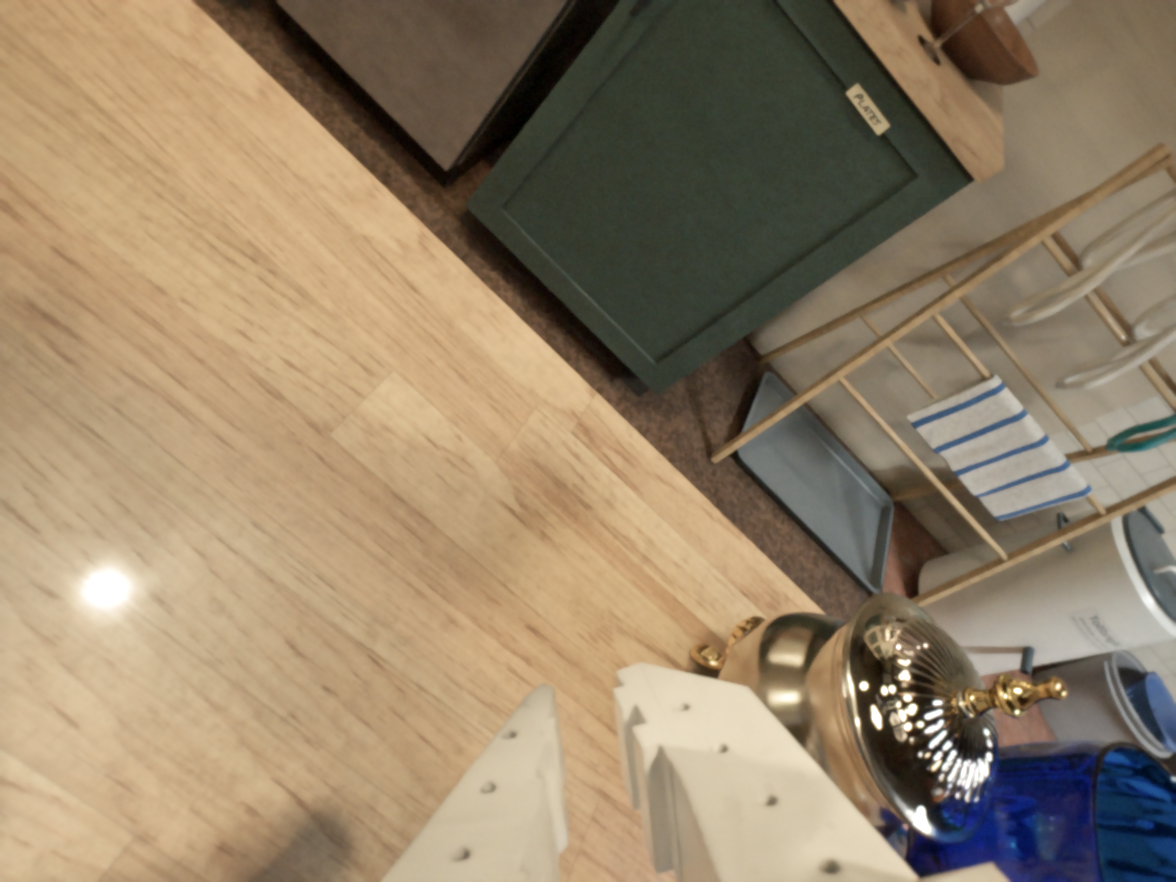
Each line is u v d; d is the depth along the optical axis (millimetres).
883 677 246
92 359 229
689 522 366
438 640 260
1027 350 1949
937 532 2450
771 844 69
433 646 258
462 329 326
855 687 245
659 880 275
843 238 1313
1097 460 2072
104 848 184
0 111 242
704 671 332
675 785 84
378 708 239
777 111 1228
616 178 1414
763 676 273
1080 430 2034
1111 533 1829
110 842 185
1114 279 1762
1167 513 2093
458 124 1495
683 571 349
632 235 1479
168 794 196
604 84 1309
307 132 318
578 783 271
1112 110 1557
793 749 82
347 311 293
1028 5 1366
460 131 1503
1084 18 1480
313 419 266
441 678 255
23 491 204
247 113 303
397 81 1486
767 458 2058
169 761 200
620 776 283
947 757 238
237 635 222
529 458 320
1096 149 1611
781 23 1145
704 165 1333
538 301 1751
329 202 310
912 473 2338
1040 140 1640
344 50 1487
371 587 253
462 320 329
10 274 224
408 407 292
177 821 195
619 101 1318
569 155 1420
